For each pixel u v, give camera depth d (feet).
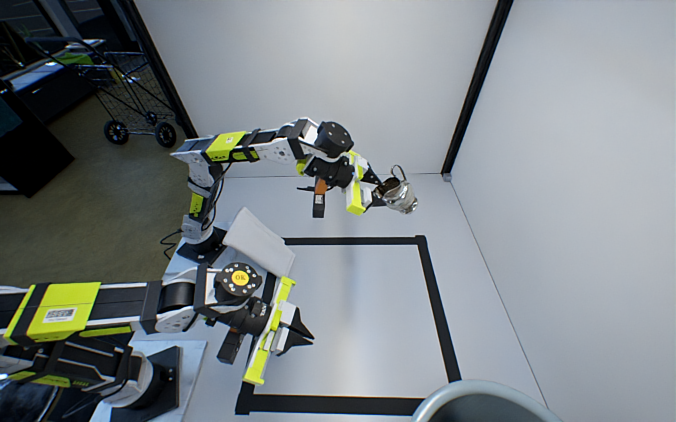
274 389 2.127
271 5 2.421
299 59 2.754
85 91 11.724
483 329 2.379
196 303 1.241
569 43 1.746
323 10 2.445
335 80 2.906
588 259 1.635
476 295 2.595
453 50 2.676
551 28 1.893
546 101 1.951
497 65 2.559
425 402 1.331
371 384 2.126
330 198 3.585
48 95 10.274
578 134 1.690
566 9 1.765
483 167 2.846
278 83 2.937
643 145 1.325
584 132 1.648
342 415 1.999
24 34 10.912
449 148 3.508
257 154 1.746
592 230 1.605
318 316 2.511
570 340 1.776
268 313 1.534
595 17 1.564
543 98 1.980
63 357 1.420
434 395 1.346
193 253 2.930
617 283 1.462
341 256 2.954
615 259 1.471
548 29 1.921
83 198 7.559
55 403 4.249
